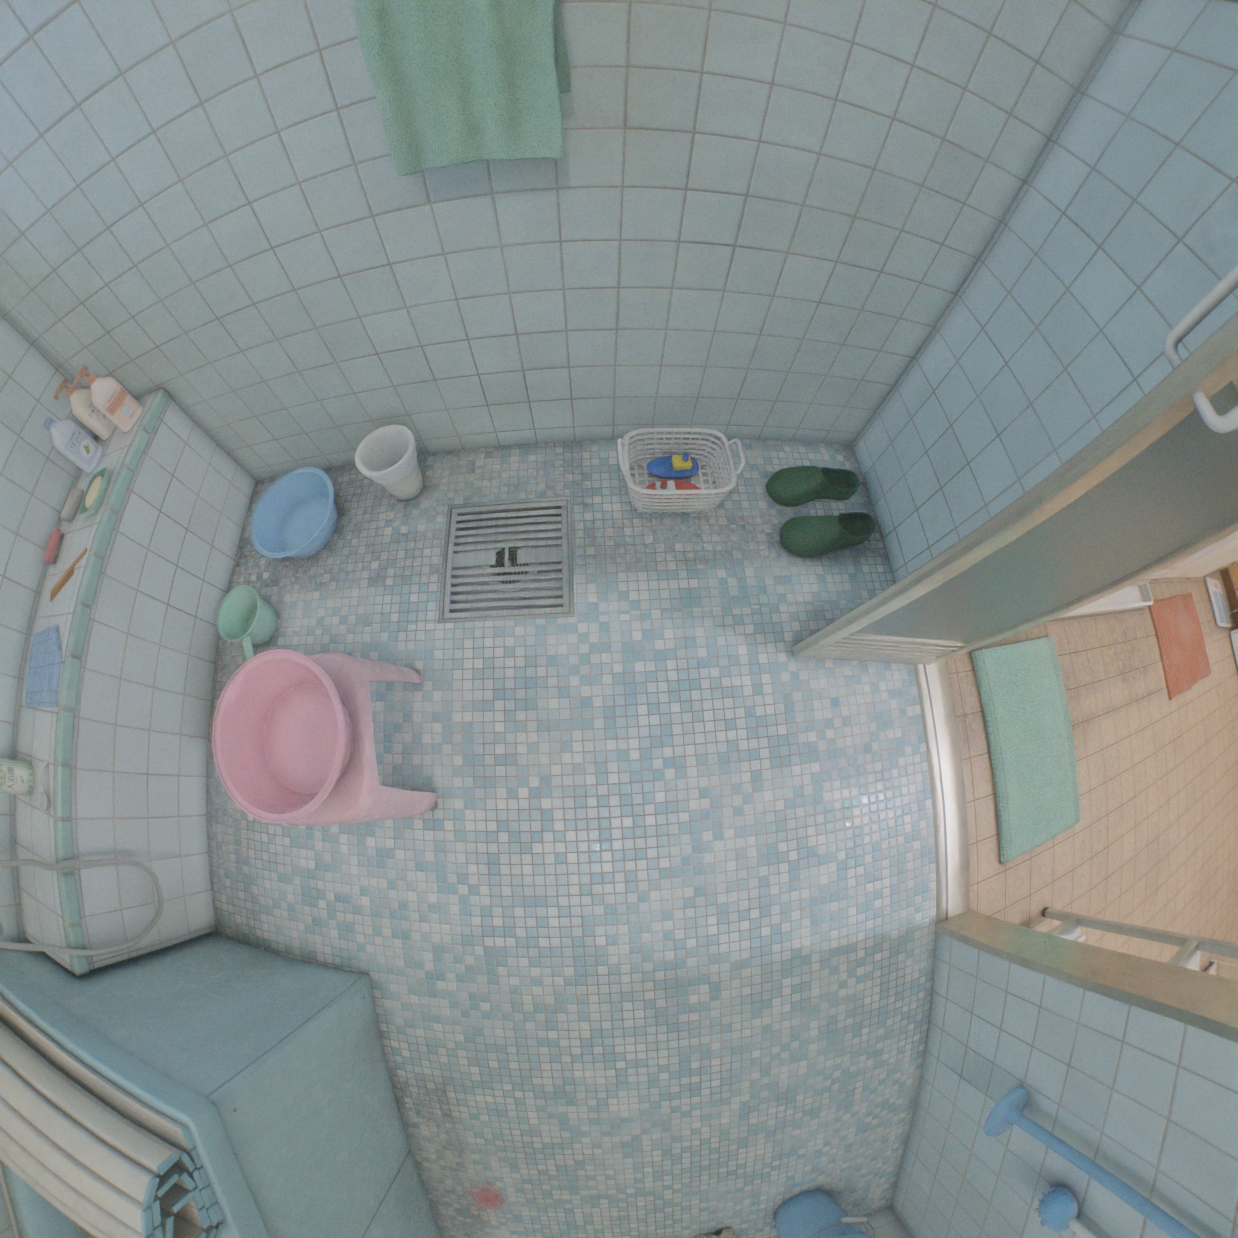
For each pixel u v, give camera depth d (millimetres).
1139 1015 216
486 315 791
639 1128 659
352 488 1169
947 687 1014
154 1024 323
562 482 1176
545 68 306
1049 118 233
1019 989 495
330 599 1063
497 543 1119
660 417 1143
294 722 688
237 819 872
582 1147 633
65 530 597
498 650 1033
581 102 399
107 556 625
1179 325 132
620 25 276
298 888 832
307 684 710
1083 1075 249
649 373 987
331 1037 554
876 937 823
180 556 869
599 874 883
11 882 318
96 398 554
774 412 1123
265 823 877
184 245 434
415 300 727
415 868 871
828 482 1112
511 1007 774
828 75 316
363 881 853
